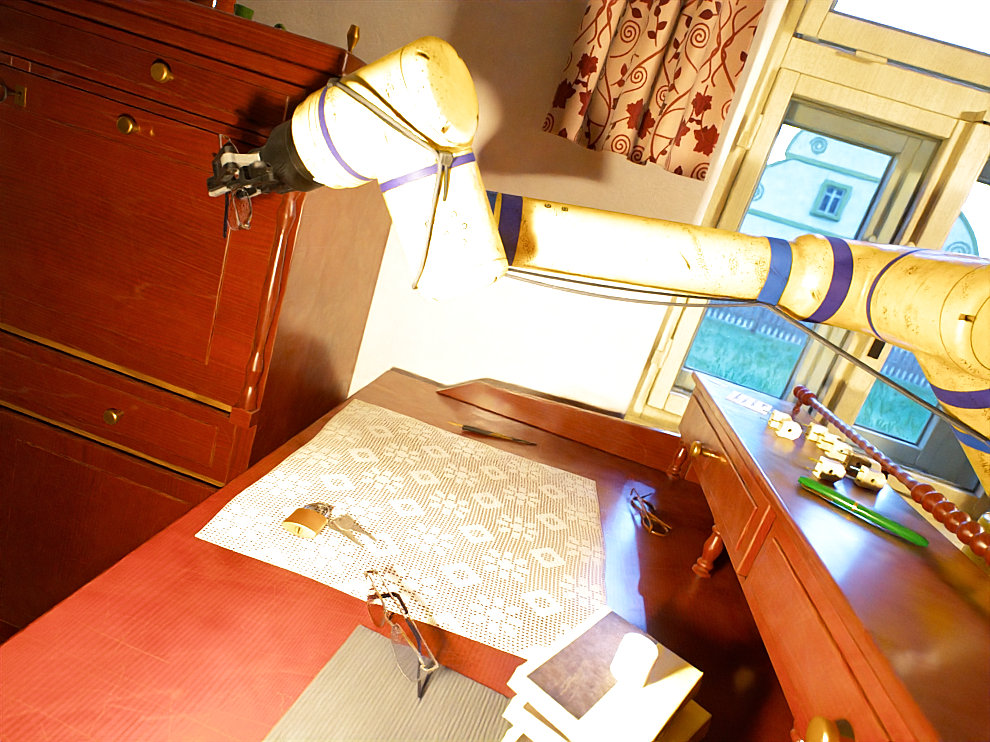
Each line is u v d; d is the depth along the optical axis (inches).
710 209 53.41
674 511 42.69
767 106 50.44
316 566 25.97
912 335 26.84
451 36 49.60
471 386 50.31
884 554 23.43
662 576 33.86
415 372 56.77
